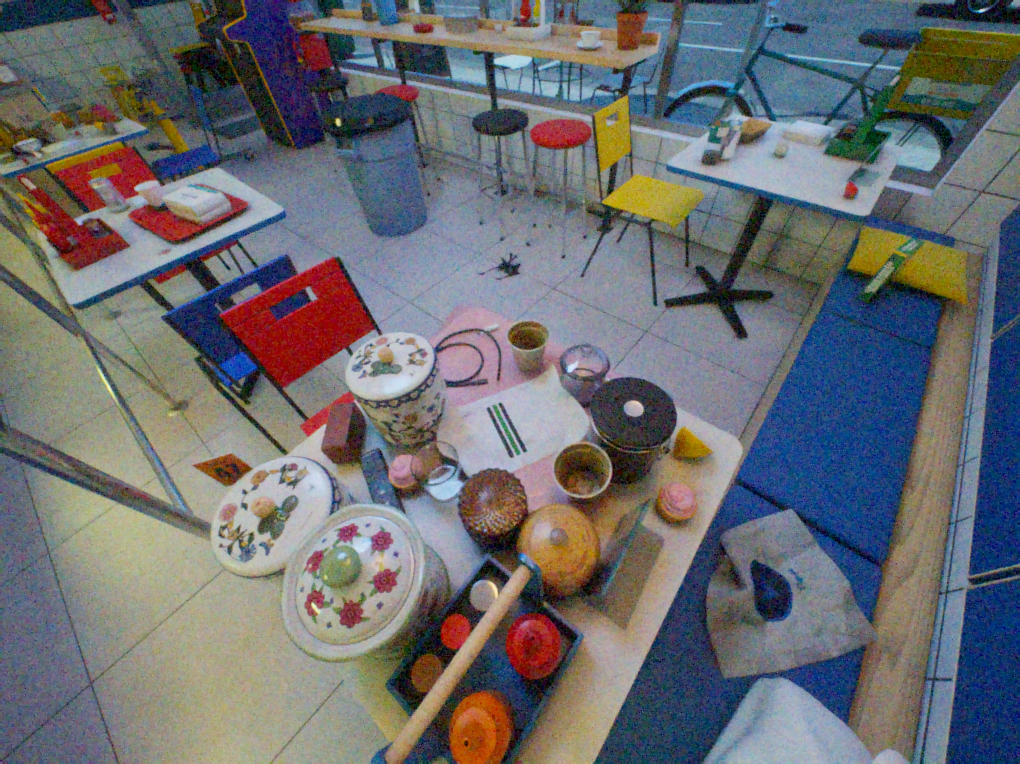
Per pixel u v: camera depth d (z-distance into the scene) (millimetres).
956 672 630
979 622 642
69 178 1639
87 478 676
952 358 1233
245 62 3362
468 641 344
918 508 941
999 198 1476
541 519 539
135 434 1070
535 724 472
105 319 2229
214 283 1606
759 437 1035
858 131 1360
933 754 645
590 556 507
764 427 1053
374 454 708
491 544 557
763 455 997
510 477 580
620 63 1739
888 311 1310
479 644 342
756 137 1570
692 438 648
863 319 1292
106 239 1227
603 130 1751
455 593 521
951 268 1365
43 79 4005
